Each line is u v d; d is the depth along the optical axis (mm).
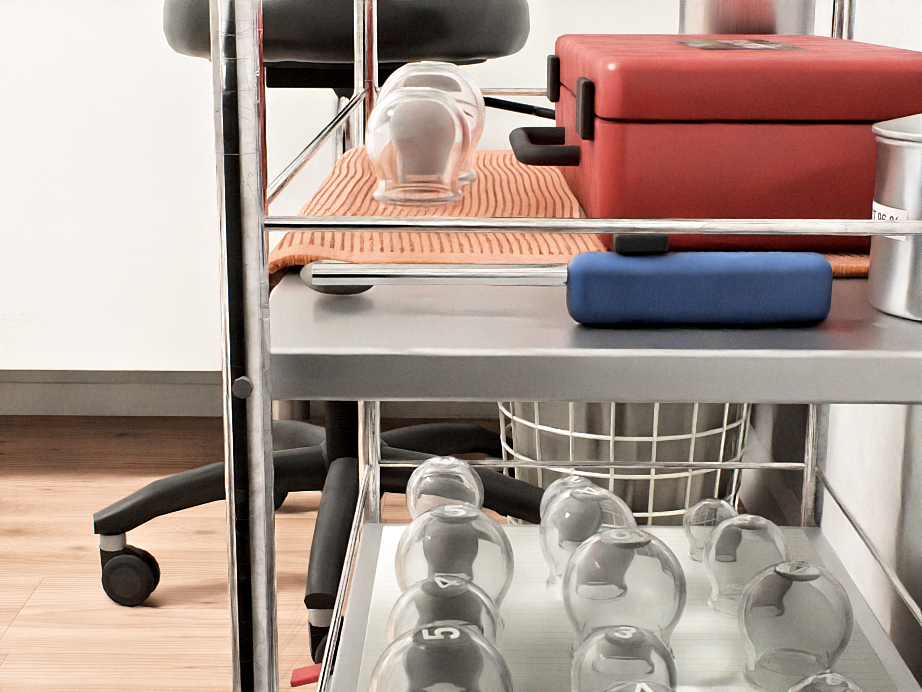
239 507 588
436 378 594
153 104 1815
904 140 633
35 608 1583
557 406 1619
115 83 1810
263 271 570
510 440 1845
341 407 1582
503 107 1571
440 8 1379
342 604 1008
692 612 1120
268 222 568
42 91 1812
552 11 1788
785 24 1097
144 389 2283
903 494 1311
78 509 1877
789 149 753
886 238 650
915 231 568
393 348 594
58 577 1665
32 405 2279
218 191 563
